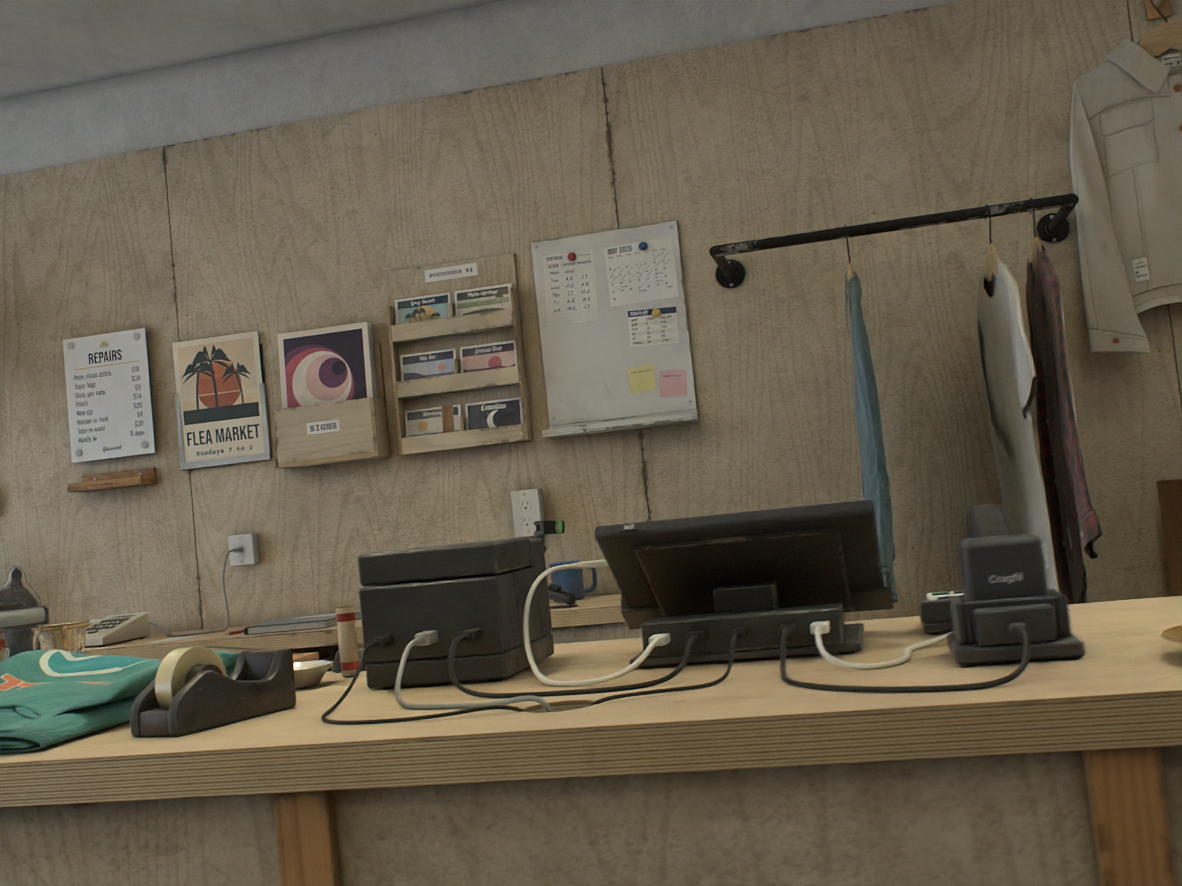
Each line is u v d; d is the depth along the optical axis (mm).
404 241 3251
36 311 3492
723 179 3067
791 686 1010
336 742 958
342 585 3250
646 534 1237
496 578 1230
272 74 3368
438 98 3246
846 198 2998
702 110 3087
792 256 3021
